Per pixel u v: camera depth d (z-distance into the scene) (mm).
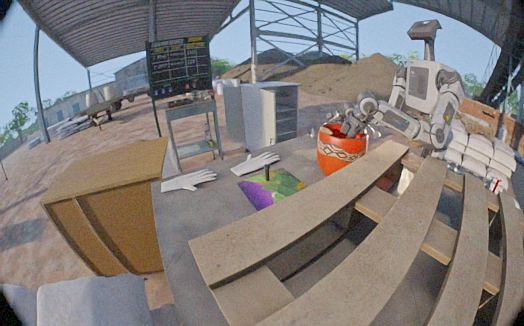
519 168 1427
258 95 2189
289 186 666
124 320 344
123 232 801
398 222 288
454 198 476
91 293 342
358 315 154
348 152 580
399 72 860
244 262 251
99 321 258
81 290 323
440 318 96
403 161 555
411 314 199
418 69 661
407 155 579
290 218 335
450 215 410
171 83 2116
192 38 2021
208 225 504
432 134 453
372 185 426
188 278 342
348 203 365
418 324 169
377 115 508
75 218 623
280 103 2799
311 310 175
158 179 797
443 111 461
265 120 2041
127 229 807
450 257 192
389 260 220
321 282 211
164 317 666
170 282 324
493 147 1140
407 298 238
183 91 2252
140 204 797
